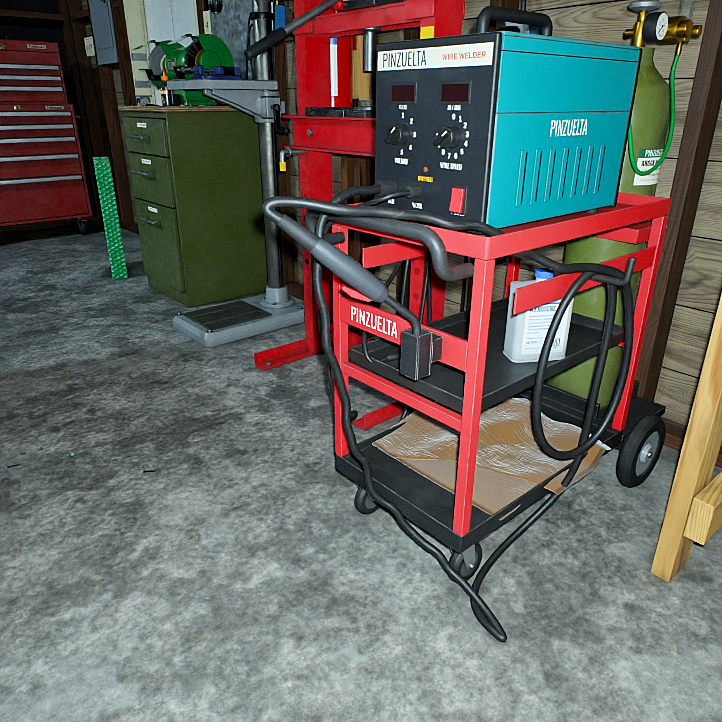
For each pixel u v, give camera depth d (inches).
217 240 107.90
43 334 95.93
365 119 64.74
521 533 48.26
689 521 43.96
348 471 50.49
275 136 92.48
